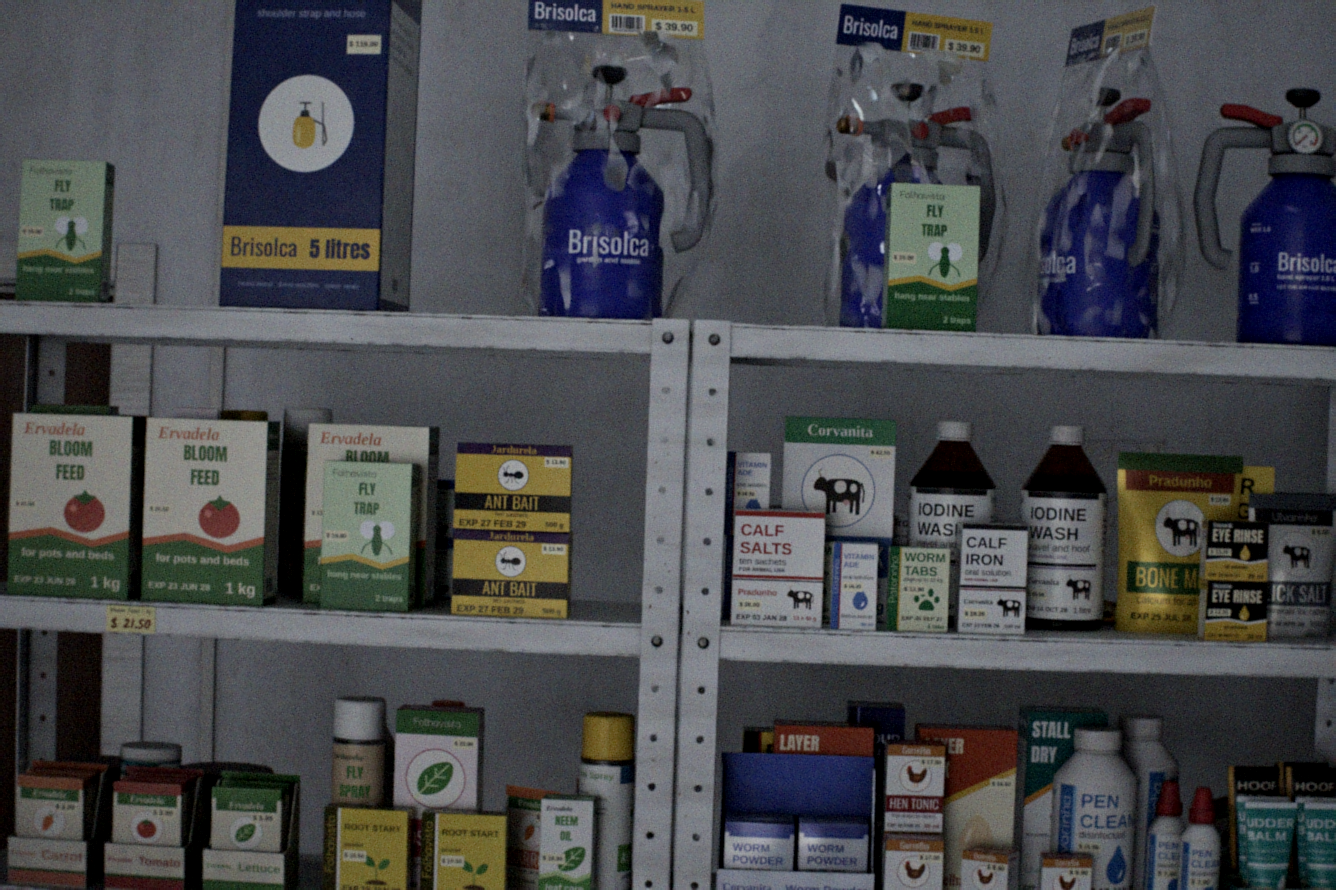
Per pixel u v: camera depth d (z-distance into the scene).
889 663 2.468
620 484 3.939
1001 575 2.492
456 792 2.543
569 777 3.942
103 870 2.564
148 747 2.613
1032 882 2.645
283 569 2.697
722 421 2.466
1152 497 2.573
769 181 3.934
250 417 2.692
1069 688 3.933
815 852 2.504
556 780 3.942
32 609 2.476
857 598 2.487
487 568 2.498
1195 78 3.927
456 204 3.939
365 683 3.944
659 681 2.468
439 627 2.472
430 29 3.939
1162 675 3.932
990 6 3.930
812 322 3.935
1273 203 2.518
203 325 2.473
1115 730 2.568
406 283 2.666
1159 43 3.928
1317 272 2.496
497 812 2.517
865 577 2.487
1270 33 3.926
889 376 3.934
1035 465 3.932
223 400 3.944
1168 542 2.560
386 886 2.497
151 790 2.499
